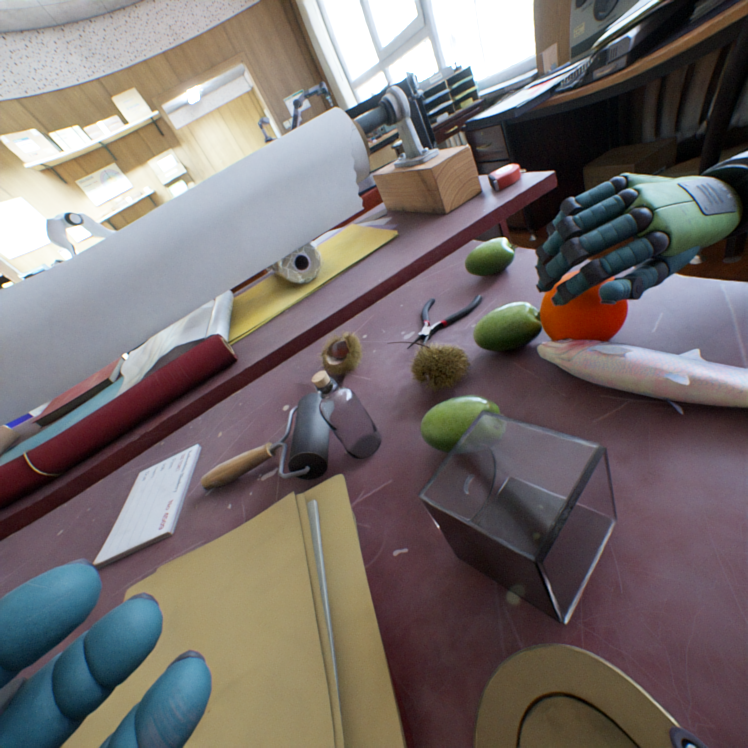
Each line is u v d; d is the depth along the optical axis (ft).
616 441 0.954
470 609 0.808
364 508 1.136
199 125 29.388
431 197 2.756
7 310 2.233
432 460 1.163
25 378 2.343
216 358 2.200
